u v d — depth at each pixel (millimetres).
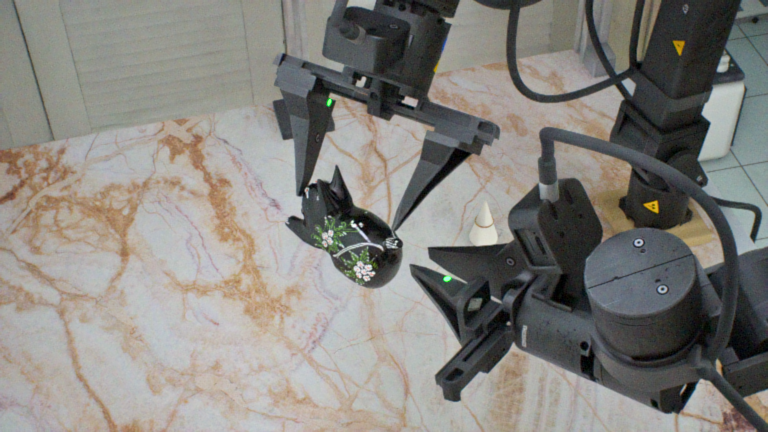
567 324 730
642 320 646
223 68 2198
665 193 1149
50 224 1233
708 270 733
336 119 1343
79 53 2106
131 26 2087
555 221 697
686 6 1010
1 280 1179
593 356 732
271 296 1157
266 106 1361
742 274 710
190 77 2193
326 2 2153
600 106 1351
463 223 1223
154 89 2197
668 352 670
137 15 2084
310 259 1191
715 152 2412
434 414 1056
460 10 2230
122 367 1099
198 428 1050
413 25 826
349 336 1120
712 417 1049
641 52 2078
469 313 753
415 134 1322
